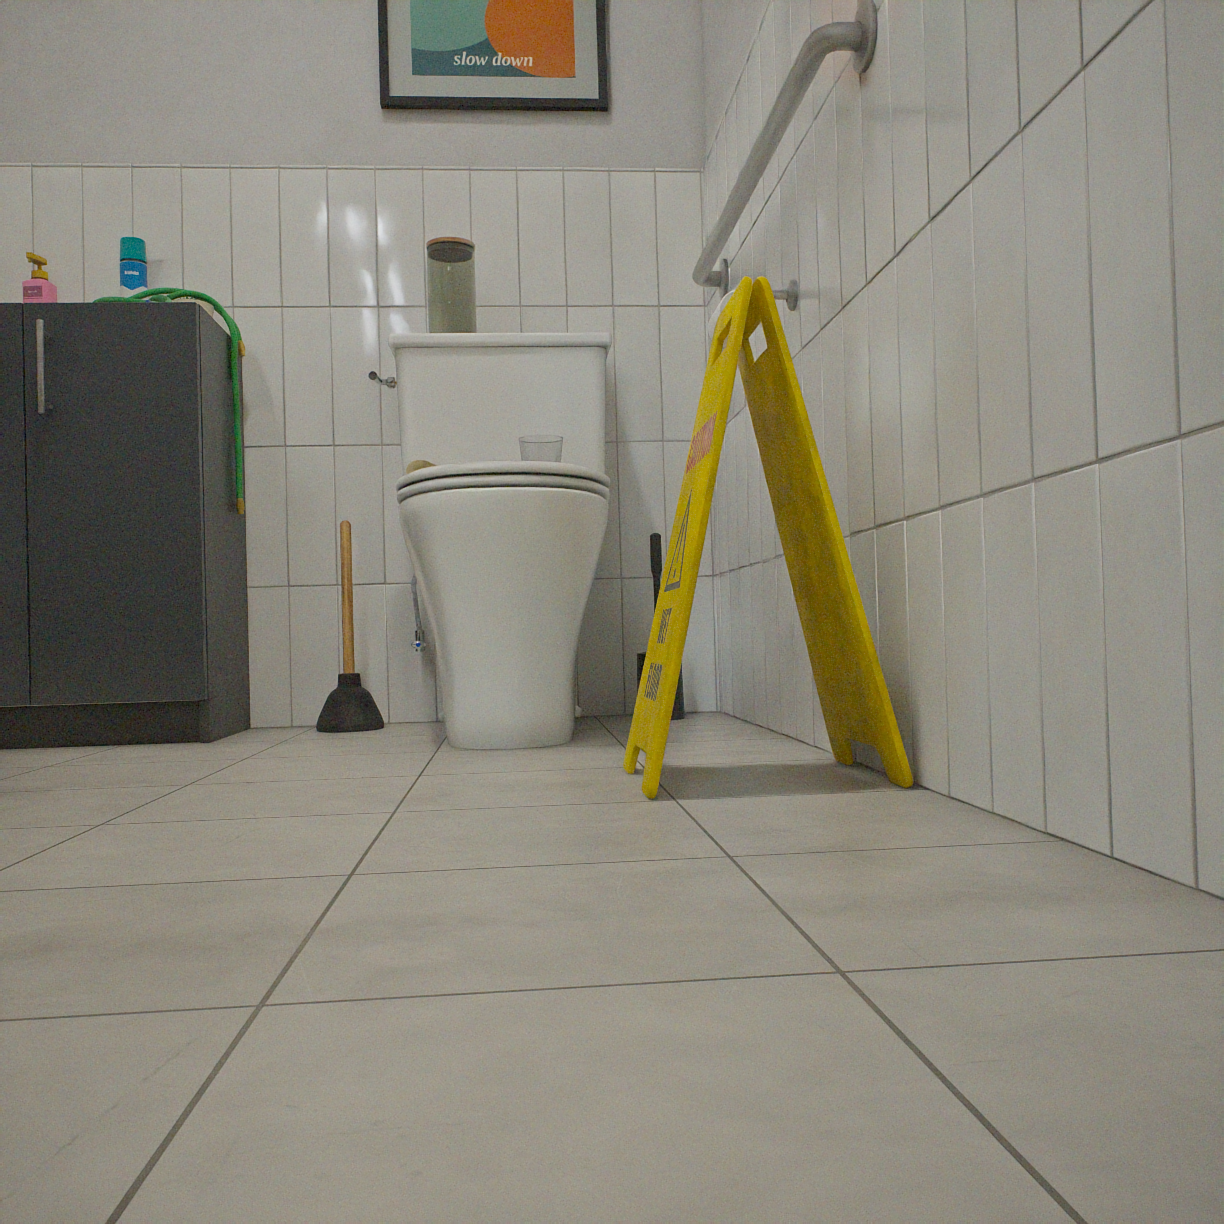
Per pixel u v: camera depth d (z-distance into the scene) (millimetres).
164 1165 382
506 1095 432
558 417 2190
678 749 1669
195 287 2329
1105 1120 395
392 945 647
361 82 2379
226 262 2336
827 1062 455
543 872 834
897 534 1261
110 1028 520
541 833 998
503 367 2179
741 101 2019
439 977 584
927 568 1173
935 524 1147
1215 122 678
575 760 1564
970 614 1064
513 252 2390
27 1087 453
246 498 2329
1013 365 959
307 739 2024
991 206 994
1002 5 961
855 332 1392
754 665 2040
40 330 1937
